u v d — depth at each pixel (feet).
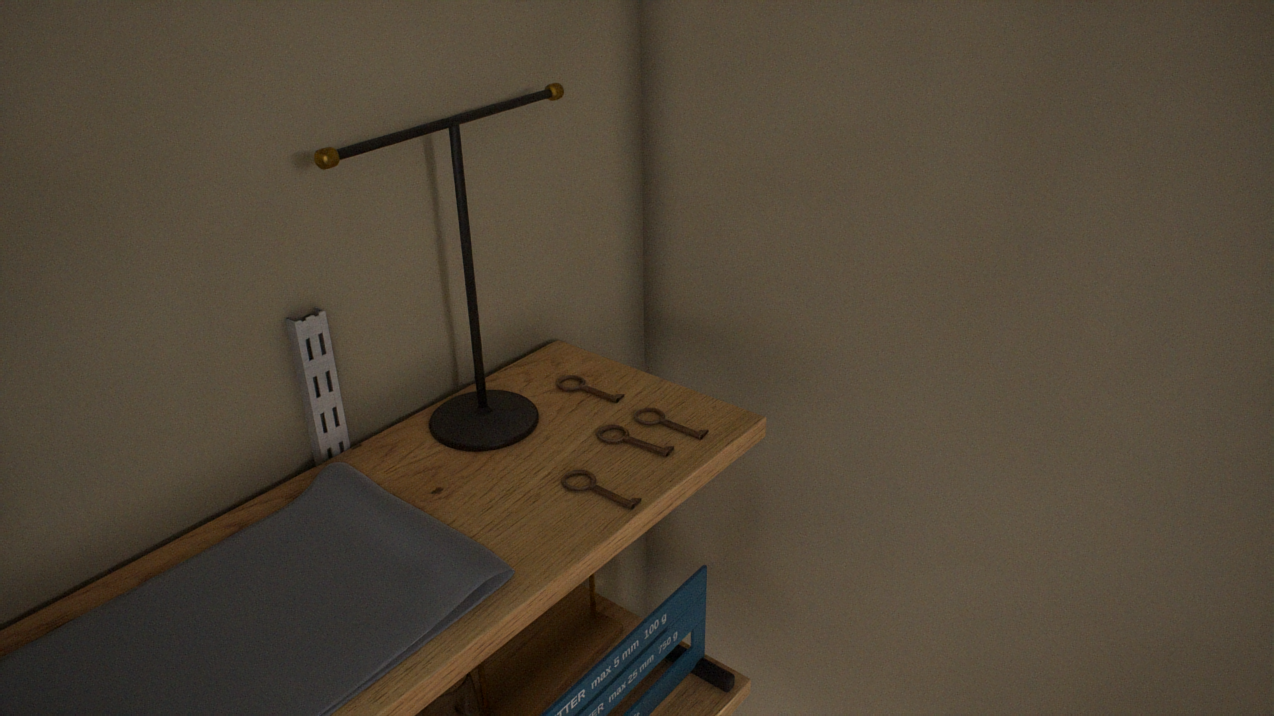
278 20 2.053
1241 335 2.210
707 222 3.094
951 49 2.392
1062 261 2.410
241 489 2.318
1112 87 2.191
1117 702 2.780
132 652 1.828
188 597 1.958
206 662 1.801
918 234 2.635
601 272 3.176
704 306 3.237
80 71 1.781
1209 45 2.042
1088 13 2.167
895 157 2.594
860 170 2.676
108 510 2.069
